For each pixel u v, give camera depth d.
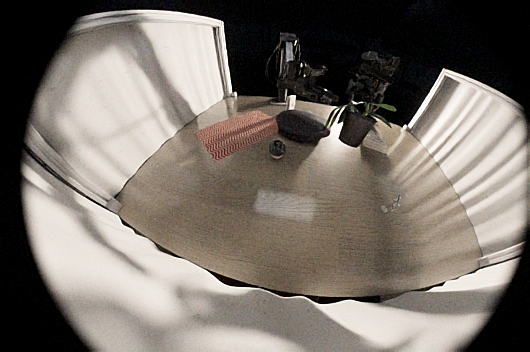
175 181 0.352
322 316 0.106
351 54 37.985
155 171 0.374
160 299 0.064
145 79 0.297
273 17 10.633
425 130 0.611
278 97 0.783
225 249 0.245
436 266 0.188
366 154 0.485
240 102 0.799
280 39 0.437
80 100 0.113
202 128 0.560
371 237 0.268
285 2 9.477
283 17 12.199
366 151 0.500
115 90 0.208
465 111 0.288
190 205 0.305
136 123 0.327
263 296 0.158
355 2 6.853
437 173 0.450
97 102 0.167
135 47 0.199
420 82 29.969
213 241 0.254
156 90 0.368
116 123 0.254
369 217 0.303
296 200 0.334
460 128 0.340
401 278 0.193
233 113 0.673
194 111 0.632
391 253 0.236
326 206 0.325
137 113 0.321
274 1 8.904
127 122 0.291
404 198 0.345
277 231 0.279
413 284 0.176
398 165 0.457
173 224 0.266
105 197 0.229
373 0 5.458
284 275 0.219
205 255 0.232
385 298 0.680
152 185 0.335
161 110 0.423
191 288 0.117
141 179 0.347
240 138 0.505
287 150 0.467
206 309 0.088
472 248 0.179
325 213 0.311
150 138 0.406
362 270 0.219
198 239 0.252
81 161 0.159
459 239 0.219
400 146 0.570
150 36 0.224
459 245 0.205
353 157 0.465
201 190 0.338
